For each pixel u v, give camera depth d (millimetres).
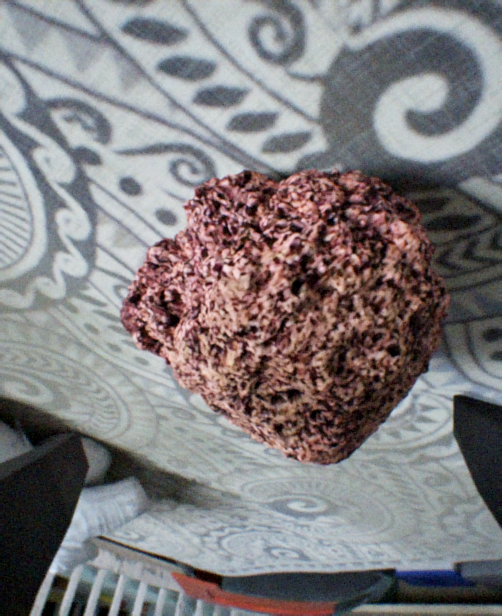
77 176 178
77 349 277
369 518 415
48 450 106
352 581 937
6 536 92
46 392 324
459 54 126
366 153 152
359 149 152
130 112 156
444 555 462
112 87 150
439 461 306
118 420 342
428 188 158
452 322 206
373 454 318
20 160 179
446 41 125
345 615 1946
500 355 219
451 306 198
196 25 134
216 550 584
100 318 247
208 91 147
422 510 376
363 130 147
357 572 944
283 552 555
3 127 168
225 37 135
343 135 149
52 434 386
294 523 459
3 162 181
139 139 163
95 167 174
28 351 288
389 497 368
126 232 195
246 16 130
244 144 158
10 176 186
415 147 148
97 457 375
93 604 1597
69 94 154
